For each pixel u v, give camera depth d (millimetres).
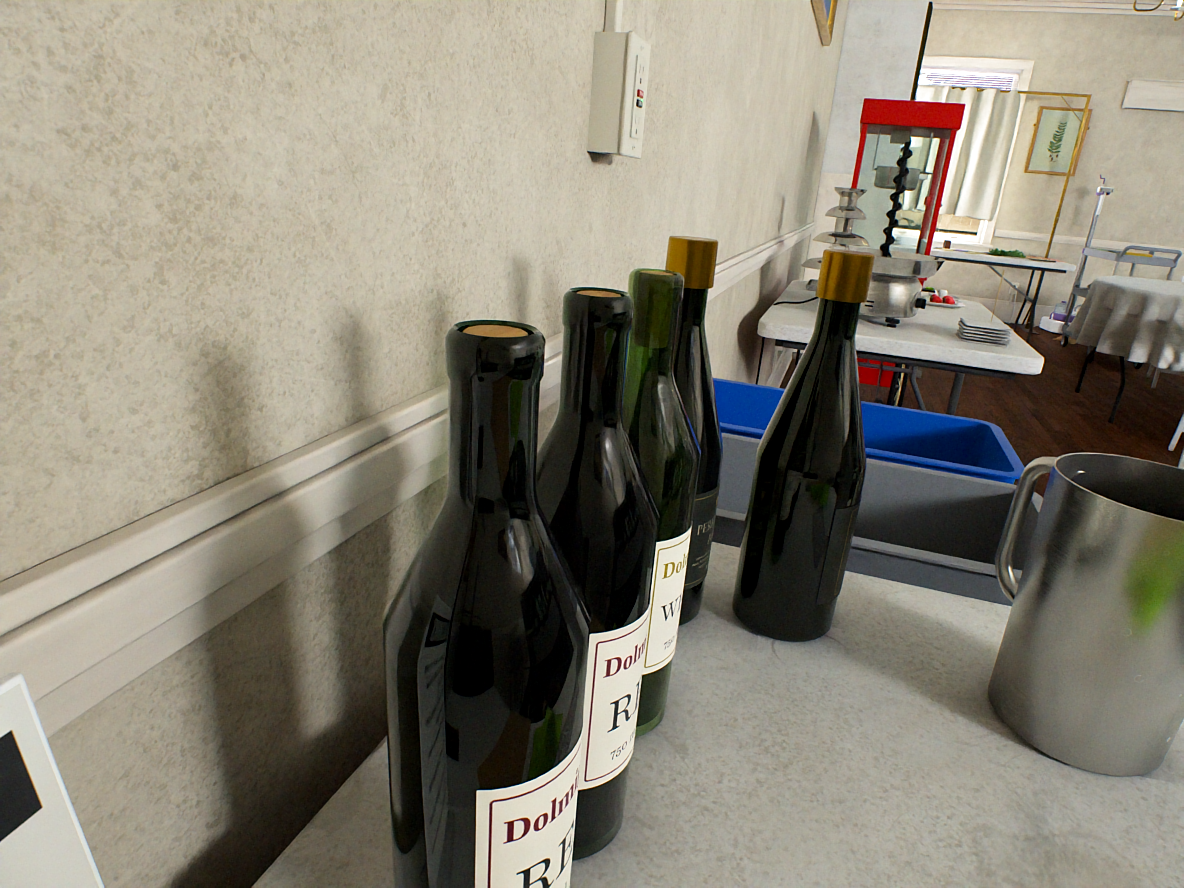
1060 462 509
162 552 324
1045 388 4880
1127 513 428
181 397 334
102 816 333
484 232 581
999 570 595
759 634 609
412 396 525
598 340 315
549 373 719
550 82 645
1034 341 6674
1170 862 417
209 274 337
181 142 310
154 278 310
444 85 490
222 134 329
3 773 182
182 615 343
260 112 347
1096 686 461
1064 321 7126
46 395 275
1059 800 457
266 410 388
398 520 537
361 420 471
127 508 318
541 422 778
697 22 1088
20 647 262
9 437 264
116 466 309
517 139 606
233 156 337
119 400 305
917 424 1230
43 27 249
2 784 182
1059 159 7106
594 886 379
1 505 266
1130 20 6597
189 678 370
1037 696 492
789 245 3249
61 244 270
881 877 396
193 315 332
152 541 317
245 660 407
